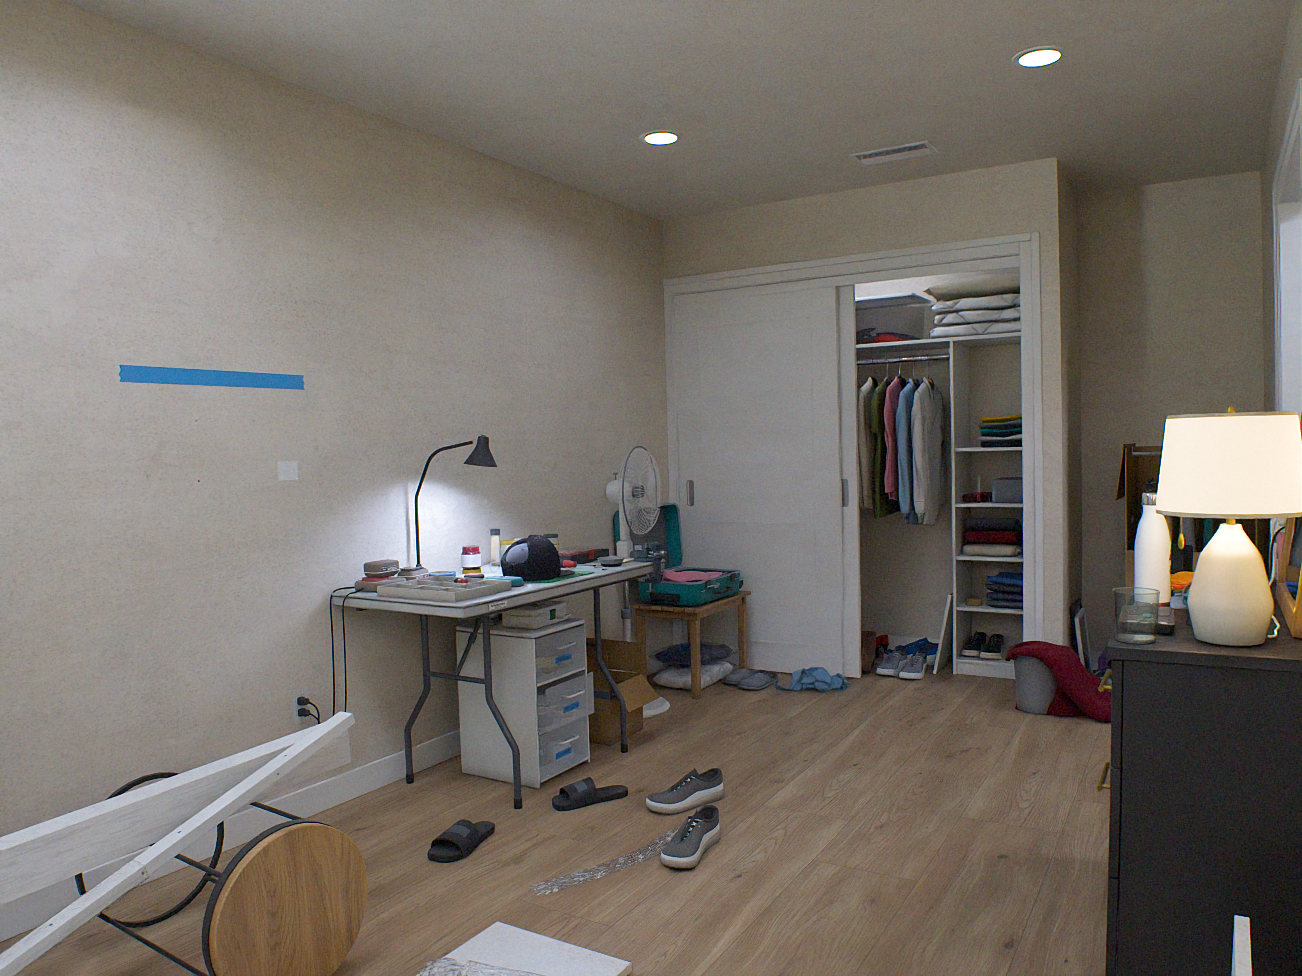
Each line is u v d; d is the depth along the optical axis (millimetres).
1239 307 4327
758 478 4889
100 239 2492
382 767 3354
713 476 5026
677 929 2298
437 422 3617
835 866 2622
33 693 2344
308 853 2031
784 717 4101
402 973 2119
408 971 2128
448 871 2653
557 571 3335
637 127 3575
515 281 4017
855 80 3148
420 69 2957
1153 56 2951
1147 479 4439
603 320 4595
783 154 3956
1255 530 3807
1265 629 1609
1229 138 3781
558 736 3624
